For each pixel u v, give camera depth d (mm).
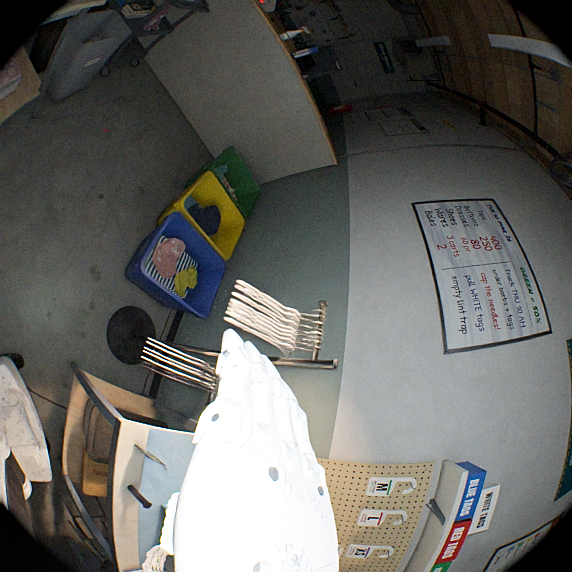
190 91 1275
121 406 819
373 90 3123
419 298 860
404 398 668
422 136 1622
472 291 744
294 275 1233
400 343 796
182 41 796
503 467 278
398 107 2405
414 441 553
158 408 987
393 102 2658
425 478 428
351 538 363
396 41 1617
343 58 2620
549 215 613
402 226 1115
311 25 1994
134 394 918
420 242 1009
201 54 953
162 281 1174
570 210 481
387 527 349
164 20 479
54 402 531
